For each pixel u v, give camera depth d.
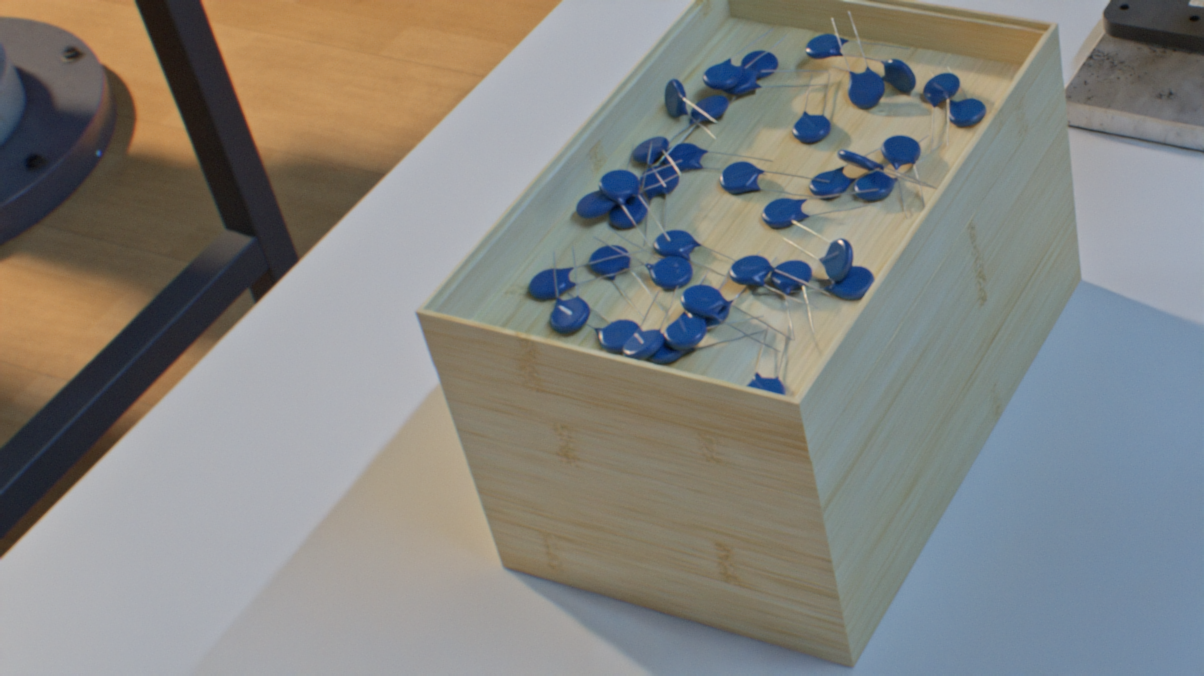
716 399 0.846
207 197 2.517
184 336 2.018
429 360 1.102
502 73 1.288
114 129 2.639
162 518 1.038
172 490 1.052
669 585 0.941
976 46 1.018
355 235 1.187
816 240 0.935
